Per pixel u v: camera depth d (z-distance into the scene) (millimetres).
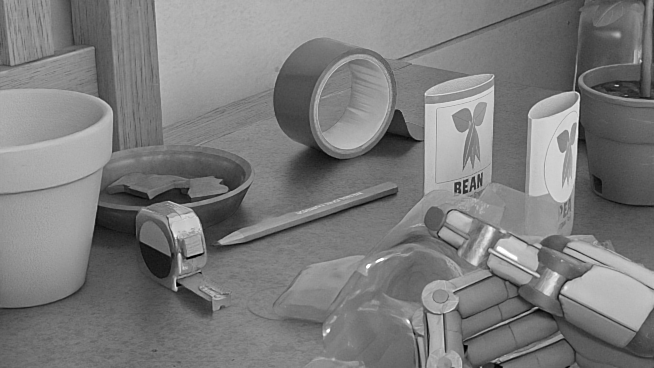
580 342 635
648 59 1008
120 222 967
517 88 1308
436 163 962
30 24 1040
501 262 588
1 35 1030
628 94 1026
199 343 812
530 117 909
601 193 1034
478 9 1641
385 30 1495
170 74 1238
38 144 804
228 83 1305
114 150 1113
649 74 1011
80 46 1089
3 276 847
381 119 1135
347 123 1159
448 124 955
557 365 649
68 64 1071
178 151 1076
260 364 786
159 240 875
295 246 950
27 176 808
